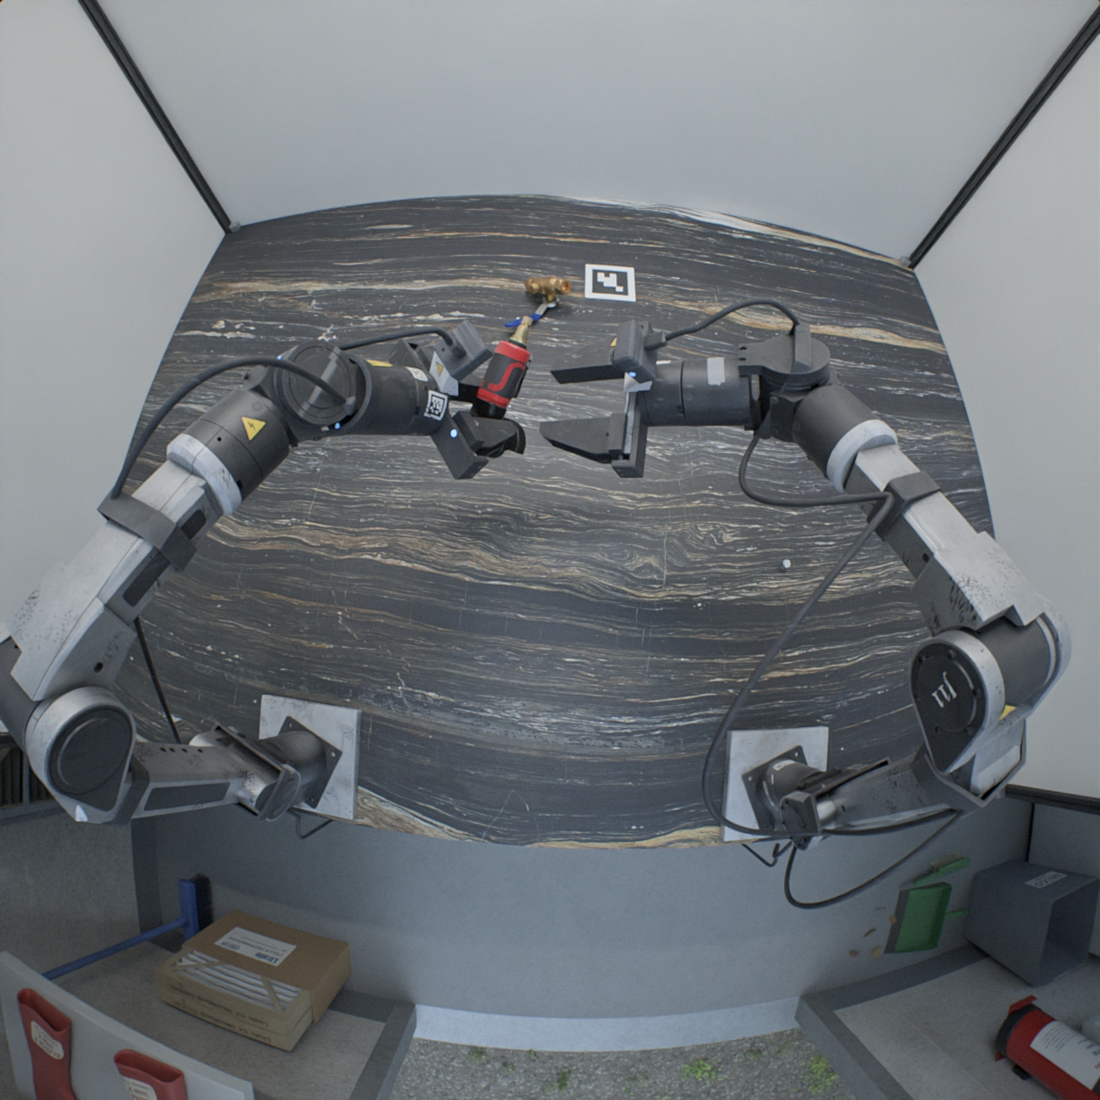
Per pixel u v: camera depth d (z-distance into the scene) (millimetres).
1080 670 416
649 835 523
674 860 1127
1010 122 383
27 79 235
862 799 307
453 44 467
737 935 1062
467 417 397
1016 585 186
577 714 560
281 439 260
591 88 547
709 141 620
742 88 505
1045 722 464
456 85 542
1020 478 556
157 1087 287
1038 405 502
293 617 585
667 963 1045
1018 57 286
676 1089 912
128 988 671
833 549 611
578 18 426
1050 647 171
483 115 603
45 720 136
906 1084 527
